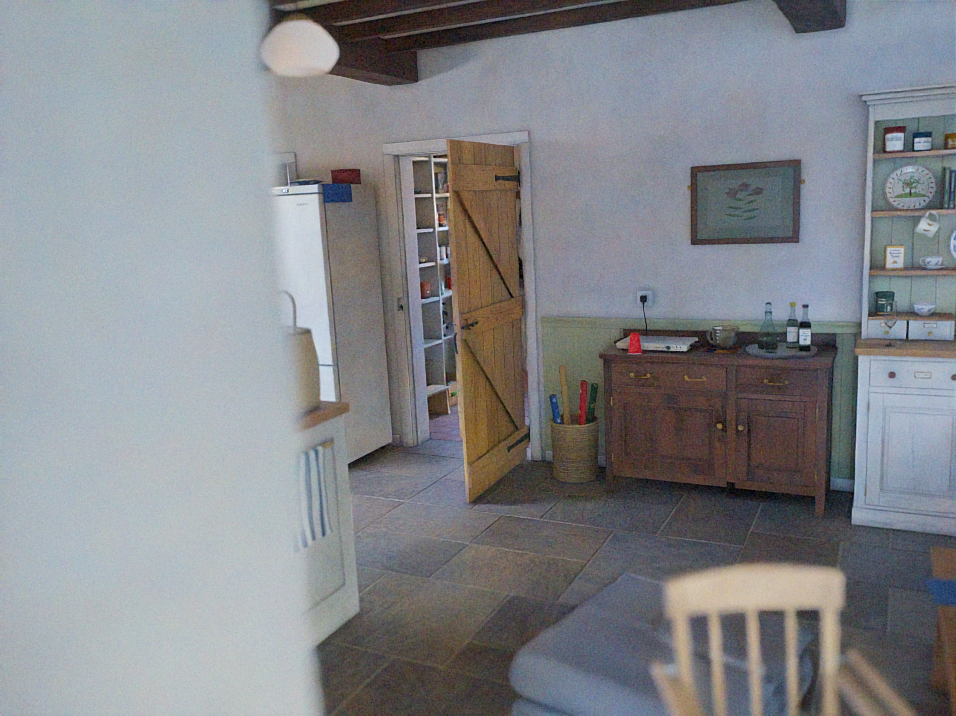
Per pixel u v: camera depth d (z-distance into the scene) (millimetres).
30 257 582
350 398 5437
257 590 805
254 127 778
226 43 742
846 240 4397
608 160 4889
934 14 4038
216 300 743
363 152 5631
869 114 4030
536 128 5051
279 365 822
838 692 2788
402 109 5437
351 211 5371
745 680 2450
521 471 5238
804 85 4350
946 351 3818
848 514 4288
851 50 4224
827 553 3846
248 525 791
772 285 4606
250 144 774
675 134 4690
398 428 5924
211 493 746
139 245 665
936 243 4171
